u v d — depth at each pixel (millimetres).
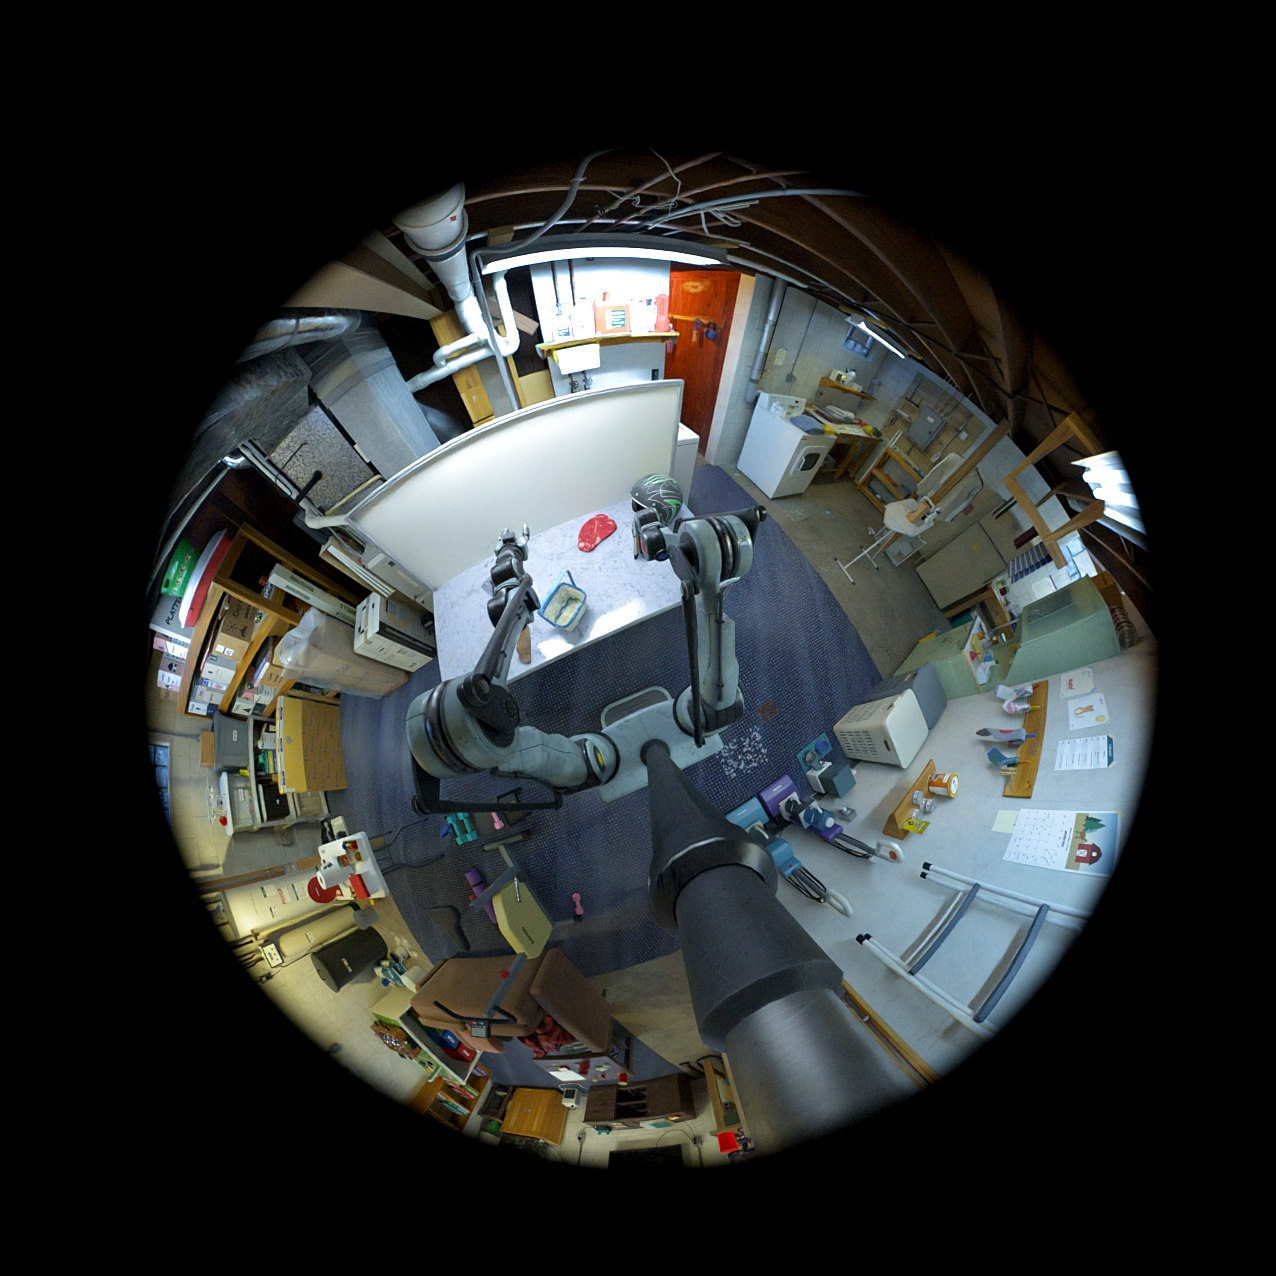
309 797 1038
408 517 688
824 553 2267
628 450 977
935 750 984
